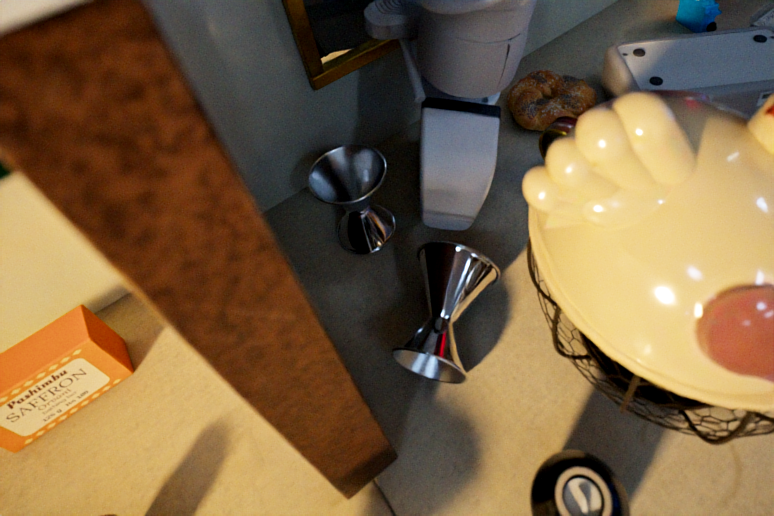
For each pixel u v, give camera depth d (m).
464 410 0.338
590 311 0.243
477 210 0.354
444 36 0.315
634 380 0.239
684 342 0.212
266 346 0.180
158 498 0.322
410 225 0.459
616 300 0.229
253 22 0.390
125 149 0.113
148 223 0.126
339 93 0.477
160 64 0.109
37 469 0.344
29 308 0.394
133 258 0.129
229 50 0.390
